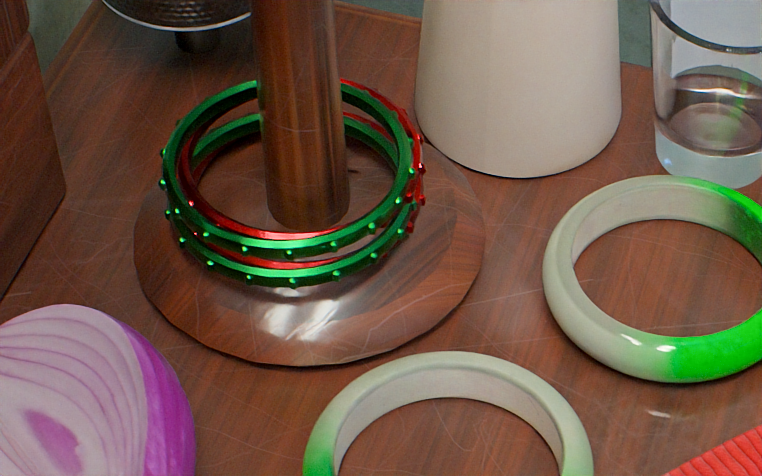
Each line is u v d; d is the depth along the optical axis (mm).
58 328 433
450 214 521
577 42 521
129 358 421
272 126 480
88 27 573
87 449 417
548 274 511
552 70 523
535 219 540
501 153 541
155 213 513
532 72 521
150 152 542
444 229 517
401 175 494
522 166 545
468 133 540
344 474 477
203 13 533
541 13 508
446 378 489
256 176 519
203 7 531
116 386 420
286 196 498
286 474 476
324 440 465
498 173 547
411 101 566
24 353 434
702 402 503
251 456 478
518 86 524
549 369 505
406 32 585
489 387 490
